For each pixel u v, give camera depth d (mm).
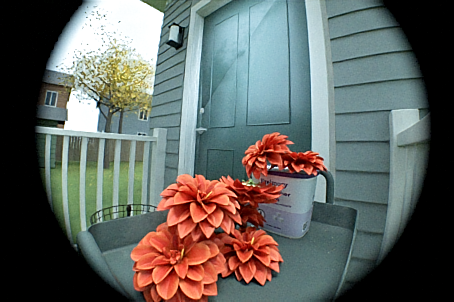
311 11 784
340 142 678
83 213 1018
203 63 1424
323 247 302
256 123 1038
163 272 173
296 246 310
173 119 1476
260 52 1068
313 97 754
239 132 1114
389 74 573
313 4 779
